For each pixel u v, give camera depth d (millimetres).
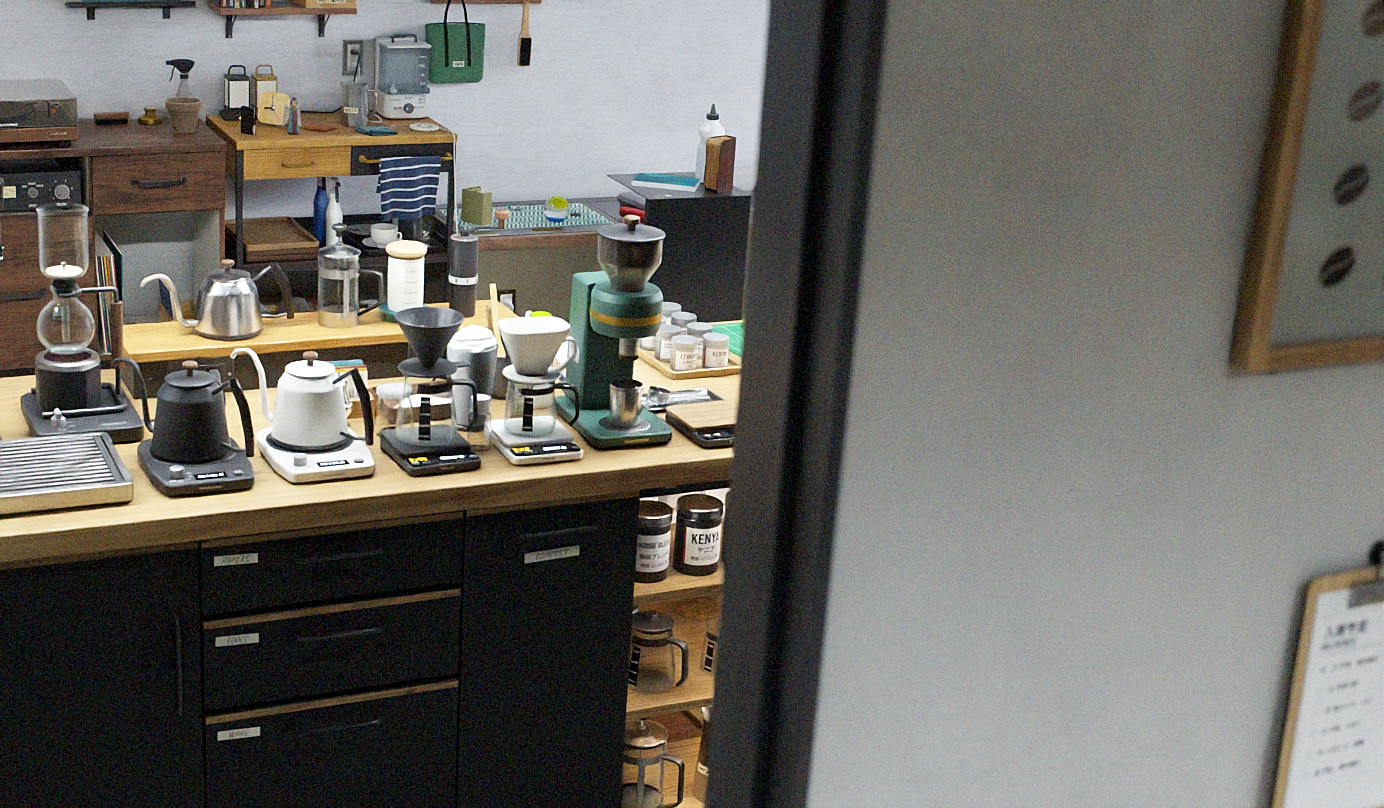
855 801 1429
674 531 3738
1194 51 1342
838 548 1344
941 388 1339
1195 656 1543
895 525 1360
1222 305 1431
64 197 5784
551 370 3334
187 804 3156
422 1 6534
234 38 6292
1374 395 1538
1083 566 1454
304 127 6210
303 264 6215
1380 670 1627
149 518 2942
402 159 6193
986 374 1352
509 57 6740
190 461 3100
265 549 3070
